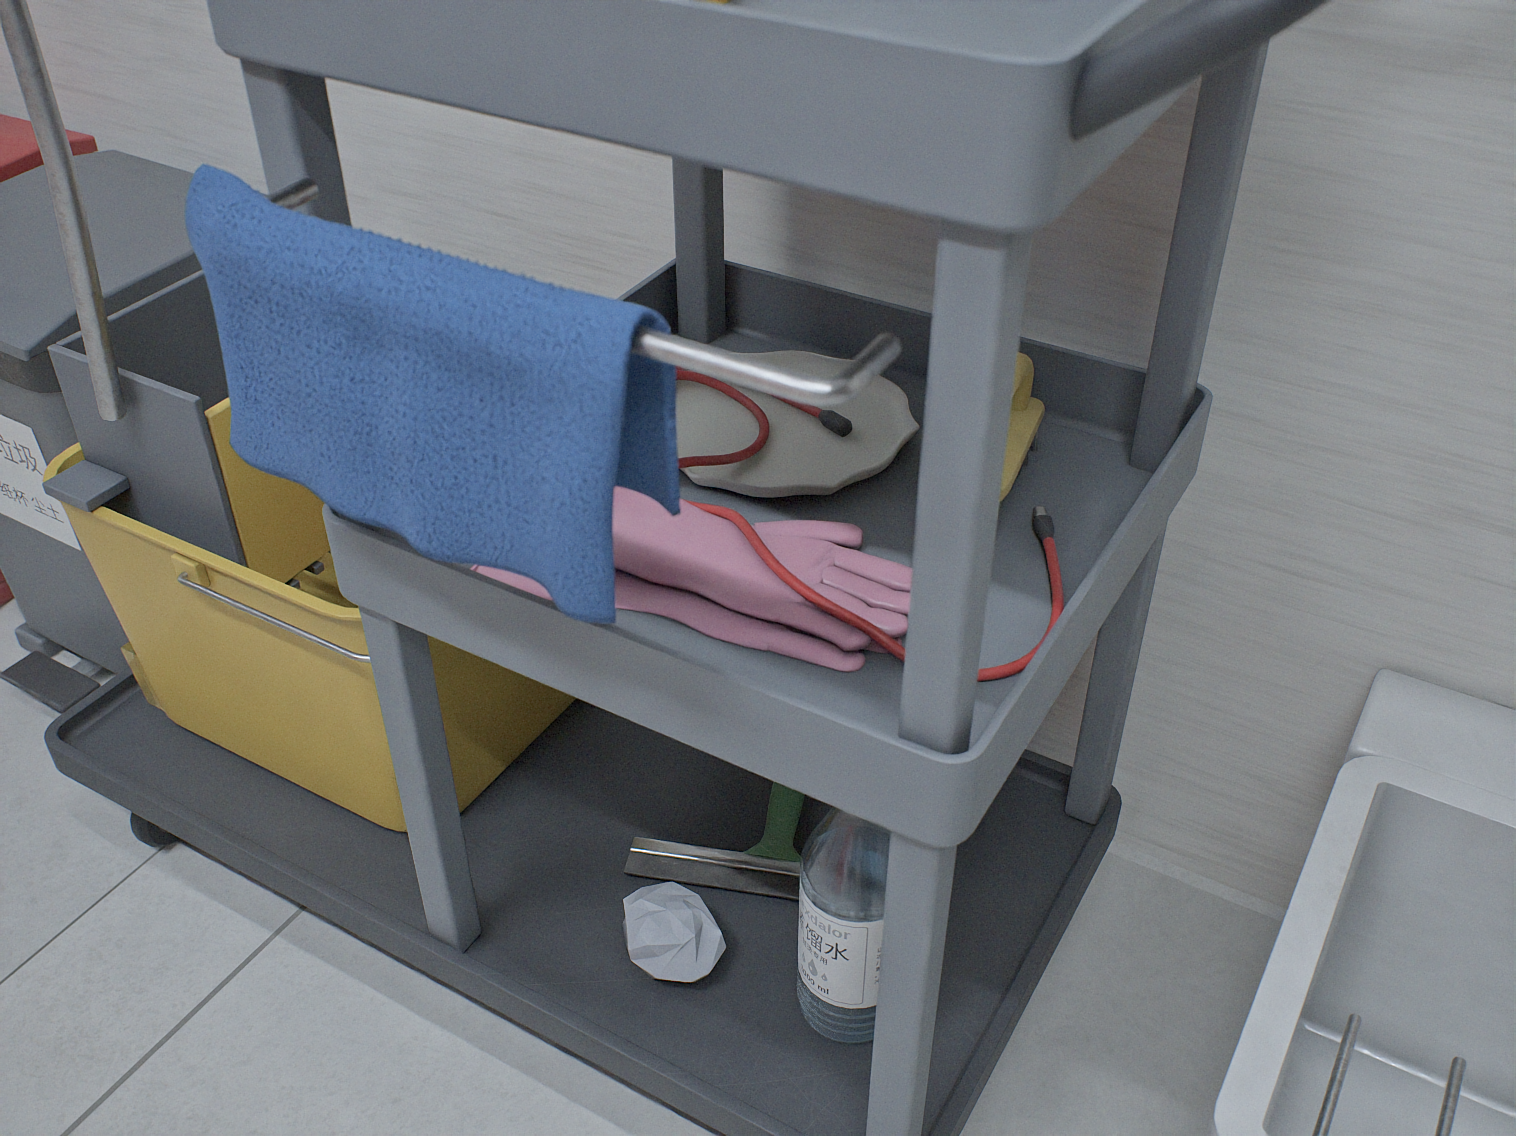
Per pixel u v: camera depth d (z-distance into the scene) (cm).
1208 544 121.6
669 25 59.6
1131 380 107.7
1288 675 124.5
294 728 126.3
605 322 62.2
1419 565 112.8
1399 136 97.0
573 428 65.2
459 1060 125.9
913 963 86.9
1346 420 109.5
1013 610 94.2
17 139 161.0
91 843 145.7
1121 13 57.4
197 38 151.8
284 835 129.0
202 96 156.2
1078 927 137.2
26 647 168.3
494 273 65.4
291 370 74.1
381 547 90.6
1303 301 106.4
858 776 78.9
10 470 145.3
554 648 86.9
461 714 124.0
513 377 66.0
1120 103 54.2
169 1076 124.7
